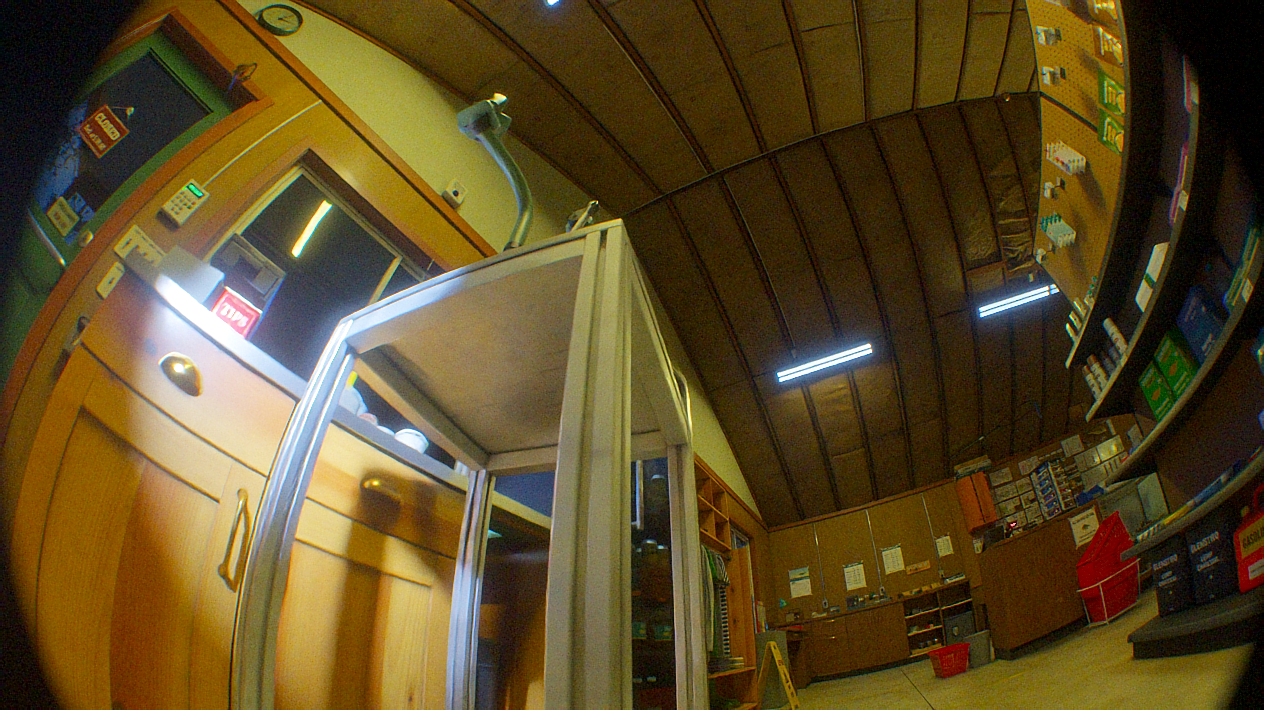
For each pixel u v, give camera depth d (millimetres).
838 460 5276
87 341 172
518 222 608
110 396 221
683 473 696
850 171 3394
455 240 1871
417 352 564
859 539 5391
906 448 4937
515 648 1047
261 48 709
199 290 423
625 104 2626
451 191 1826
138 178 399
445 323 519
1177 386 462
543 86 2276
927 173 3148
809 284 4171
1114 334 784
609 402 287
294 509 363
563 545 239
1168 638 336
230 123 689
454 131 2010
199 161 612
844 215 3679
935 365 4252
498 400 672
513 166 606
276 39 758
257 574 291
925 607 4390
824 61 2286
